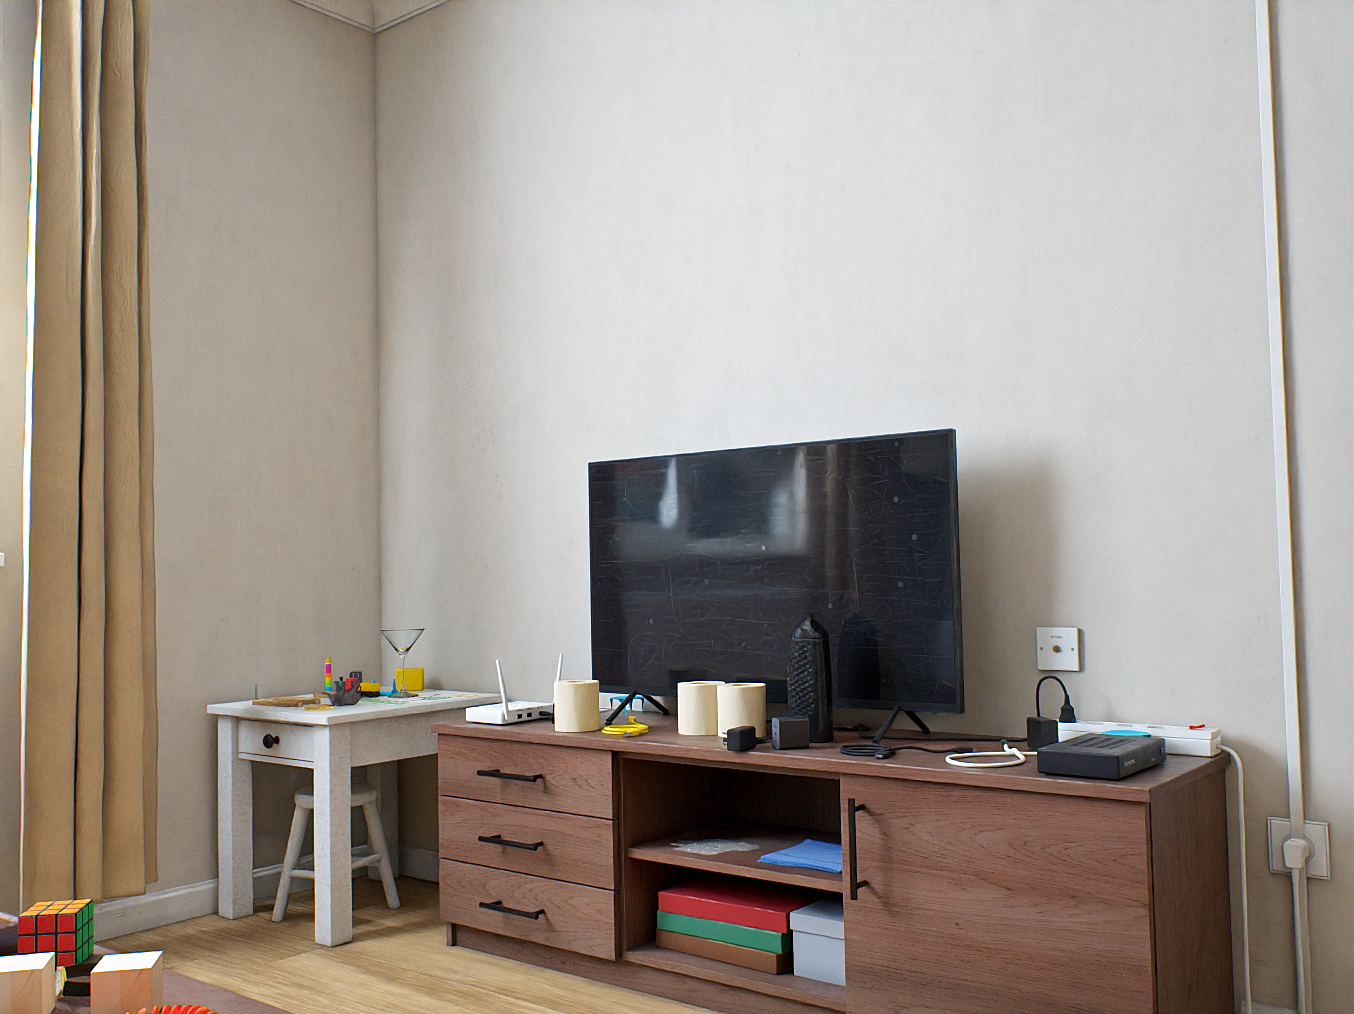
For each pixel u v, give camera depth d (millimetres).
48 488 2721
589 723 2626
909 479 2396
